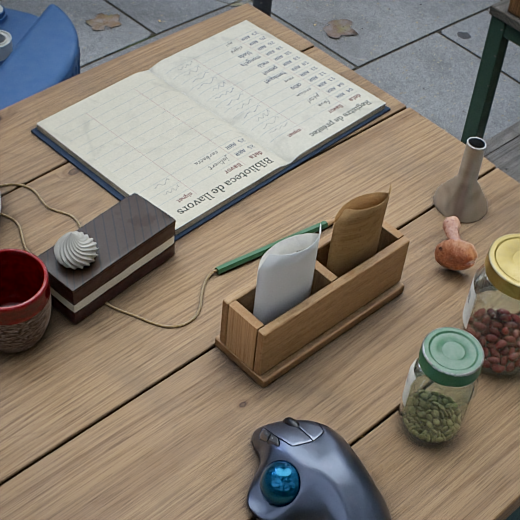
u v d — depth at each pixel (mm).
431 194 1020
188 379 843
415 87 2433
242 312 814
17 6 2533
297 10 2613
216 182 987
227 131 1040
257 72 1112
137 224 893
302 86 1102
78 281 844
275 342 821
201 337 873
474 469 811
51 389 823
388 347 885
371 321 902
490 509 787
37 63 1261
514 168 1899
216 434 810
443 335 779
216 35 1154
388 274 895
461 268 939
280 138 1040
